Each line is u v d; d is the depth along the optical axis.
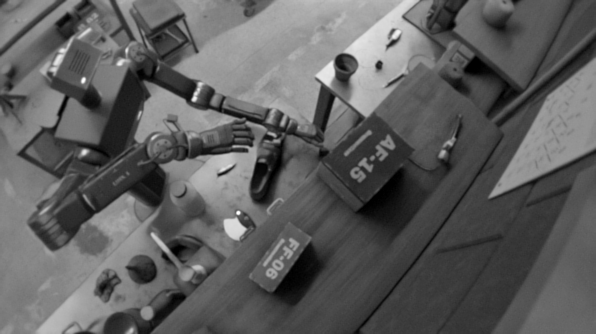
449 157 0.654
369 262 0.585
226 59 2.535
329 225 0.604
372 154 0.568
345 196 0.592
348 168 0.558
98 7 2.398
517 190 0.411
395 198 0.623
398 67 1.563
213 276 0.568
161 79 1.123
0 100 1.604
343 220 0.607
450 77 1.009
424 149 0.657
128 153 0.679
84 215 0.632
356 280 0.575
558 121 0.418
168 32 2.429
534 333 0.191
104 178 0.650
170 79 1.146
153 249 1.231
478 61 1.117
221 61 2.528
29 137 1.732
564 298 0.199
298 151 1.375
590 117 0.324
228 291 0.561
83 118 0.903
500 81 1.095
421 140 0.663
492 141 0.670
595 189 0.227
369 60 1.567
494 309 0.263
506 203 0.416
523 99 0.675
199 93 1.234
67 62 0.704
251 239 0.591
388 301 0.549
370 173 0.557
